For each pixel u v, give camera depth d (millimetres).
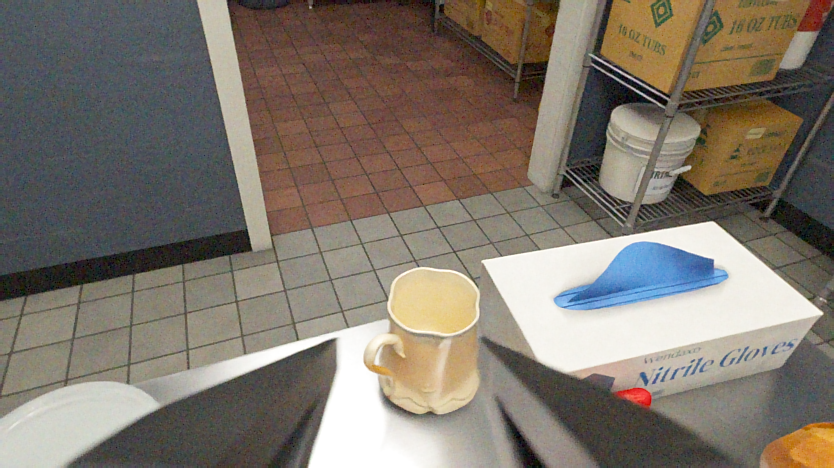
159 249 1762
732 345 408
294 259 1871
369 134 2626
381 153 2482
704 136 1958
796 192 2049
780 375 454
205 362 1511
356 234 1995
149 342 1561
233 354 1536
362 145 2536
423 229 2034
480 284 465
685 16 1487
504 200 2209
